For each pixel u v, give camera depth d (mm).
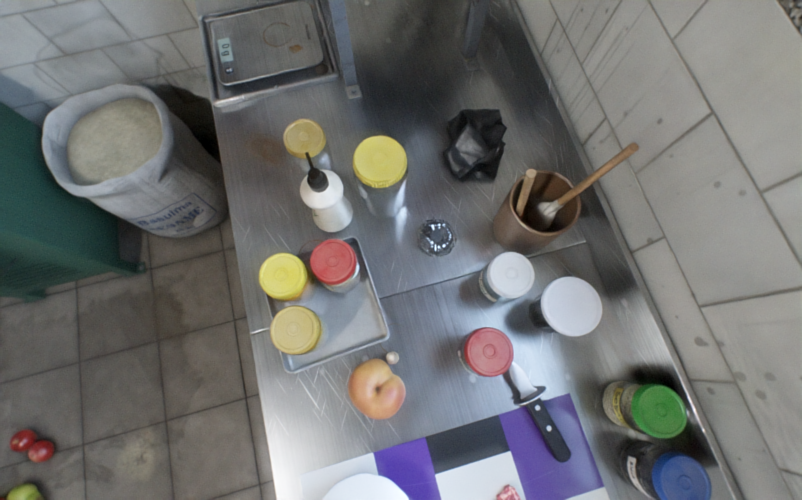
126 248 1631
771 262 407
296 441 626
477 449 621
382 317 673
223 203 1599
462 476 611
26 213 1142
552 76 711
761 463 484
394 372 655
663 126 497
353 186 751
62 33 1112
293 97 807
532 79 756
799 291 387
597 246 687
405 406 640
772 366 436
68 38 1130
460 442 624
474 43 791
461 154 728
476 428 630
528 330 675
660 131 504
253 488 1383
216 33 825
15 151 1160
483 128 708
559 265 707
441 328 676
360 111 798
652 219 558
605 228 650
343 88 813
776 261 401
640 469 557
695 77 436
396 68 827
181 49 1263
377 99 806
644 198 563
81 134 1273
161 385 1479
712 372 524
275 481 610
